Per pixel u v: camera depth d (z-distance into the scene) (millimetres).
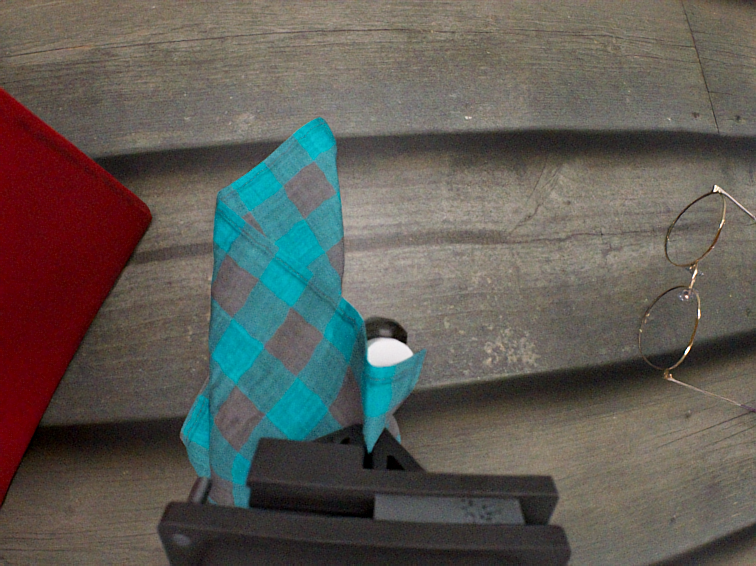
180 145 269
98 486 241
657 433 292
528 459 278
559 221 297
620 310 297
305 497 127
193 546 108
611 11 324
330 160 268
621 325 296
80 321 231
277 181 271
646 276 303
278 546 106
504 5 310
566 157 303
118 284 255
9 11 261
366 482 122
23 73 259
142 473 246
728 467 298
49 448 239
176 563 113
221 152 272
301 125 280
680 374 299
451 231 286
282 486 121
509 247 290
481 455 274
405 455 165
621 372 293
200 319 260
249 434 216
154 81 270
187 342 258
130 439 247
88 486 240
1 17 260
